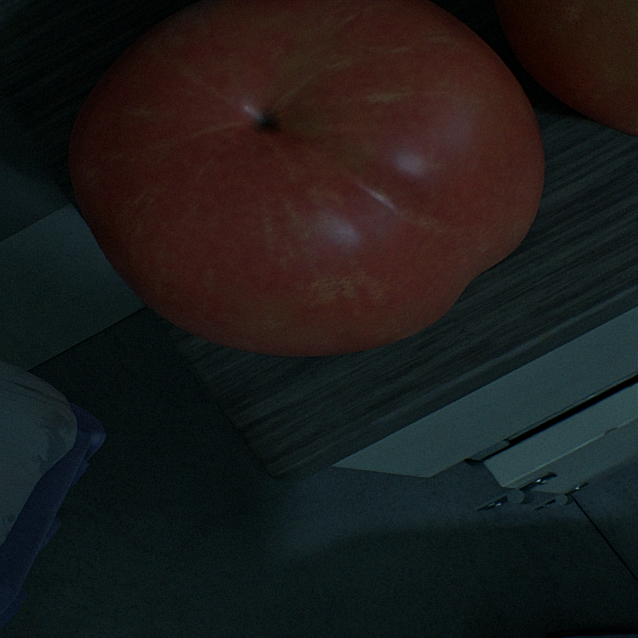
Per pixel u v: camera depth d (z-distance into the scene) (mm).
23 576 63
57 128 331
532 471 664
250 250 240
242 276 242
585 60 250
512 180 252
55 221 1260
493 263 269
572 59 252
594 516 1117
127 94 251
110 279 1238
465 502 1140
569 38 250
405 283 247
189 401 1205
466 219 247
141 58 253
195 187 240
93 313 1236
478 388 318
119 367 1224
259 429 308
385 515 1152
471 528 1135
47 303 1247
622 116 258
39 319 1246
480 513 1136
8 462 70
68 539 1206
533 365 338
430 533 1142
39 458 73
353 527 1156
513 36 267
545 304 299
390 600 1139
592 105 260
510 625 1115
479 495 1139
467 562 1131
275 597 1159
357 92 238
